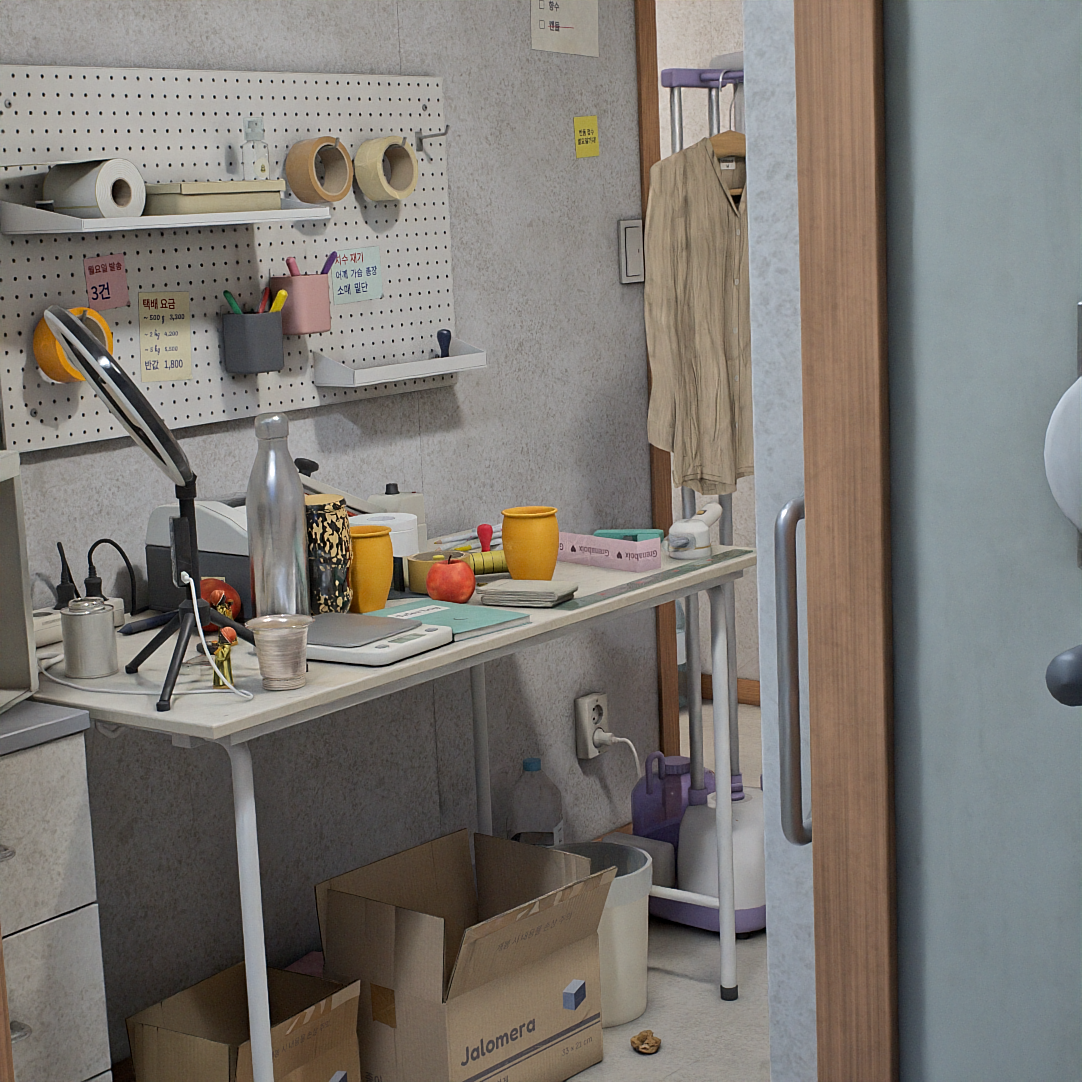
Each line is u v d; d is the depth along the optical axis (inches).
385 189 132.27
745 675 211.57
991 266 43.56
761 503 50.46
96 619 103.71
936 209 44.09
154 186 114.28
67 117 114.66
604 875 122.52
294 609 111.28
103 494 119.54
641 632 165.10
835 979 48.18
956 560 45.12
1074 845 44.53
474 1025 117.39
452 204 142.89
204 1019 117.23
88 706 98.58
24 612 100.45
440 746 145.72
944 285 44.26
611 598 118.66
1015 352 43.55
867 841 47.07
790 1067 52.60
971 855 46.04
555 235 152.56
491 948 116.51
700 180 138.66
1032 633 44.33
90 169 111.17
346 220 133.28
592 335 157.11
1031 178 42.73
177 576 100.06
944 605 45.46
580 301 155.59
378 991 118.81
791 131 48.37
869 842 47.05
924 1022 47.44
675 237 137.08
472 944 114.71
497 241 147.14
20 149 112.28
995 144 43.08
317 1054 114.56
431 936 115.79
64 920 97.25
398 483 140.27
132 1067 123.80
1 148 111.23
